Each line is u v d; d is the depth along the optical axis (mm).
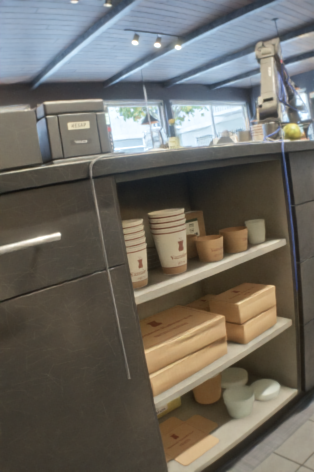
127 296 749
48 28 3703
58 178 631
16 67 4707
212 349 988
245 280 1294
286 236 1122
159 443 814
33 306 632
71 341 677
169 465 954
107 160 687
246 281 1292
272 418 1208
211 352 986
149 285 869
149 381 815
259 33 4853
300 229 1118
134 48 4922
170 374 896
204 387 1207
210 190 1331
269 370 1289
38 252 635
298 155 1104
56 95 5923
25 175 595
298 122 1567
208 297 1371
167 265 930
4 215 596
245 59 6180
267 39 5147
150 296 823
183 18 4073
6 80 5151
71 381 678
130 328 756
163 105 7347
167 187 1363
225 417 1134
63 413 668
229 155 884
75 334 682
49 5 3170
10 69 4724
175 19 4076
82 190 681
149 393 791
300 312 1160
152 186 1323
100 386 717
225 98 8339
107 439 729
